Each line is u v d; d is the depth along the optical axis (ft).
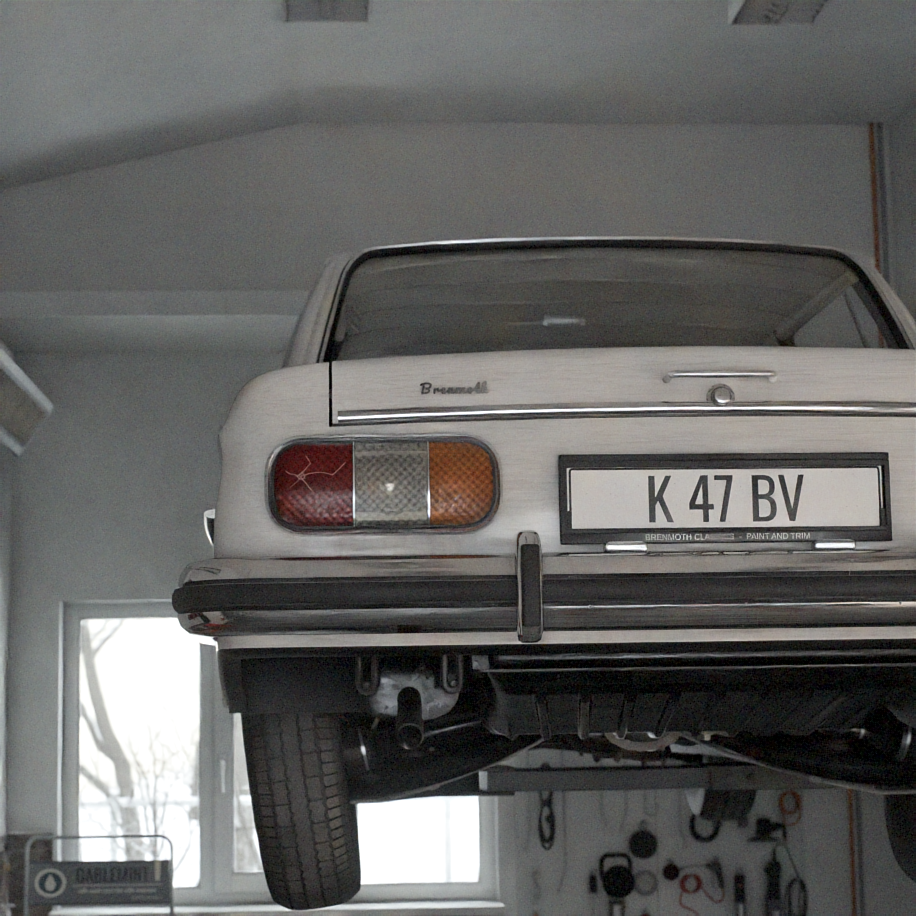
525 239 15.055
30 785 27.620
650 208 26.521
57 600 27.981
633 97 25.520
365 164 26.377
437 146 26.467
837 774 14.095
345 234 26.235
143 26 21.561
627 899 27.814
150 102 24.089
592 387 10.553
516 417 10.521
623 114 26.237
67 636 28.263
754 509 10.445
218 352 28.551
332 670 12.357
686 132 26.690
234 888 27.869
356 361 10.633
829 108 26.086
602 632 10.465
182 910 27.230
